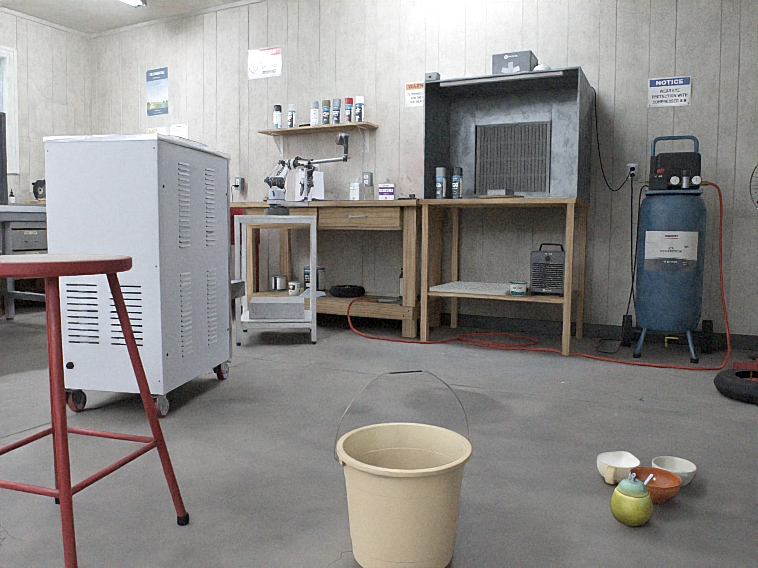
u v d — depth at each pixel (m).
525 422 2.203
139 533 1.369
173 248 2.190
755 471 1.737
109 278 1.291
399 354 3.373
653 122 3.663
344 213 3.973
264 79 4.925
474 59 4.134
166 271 2.143
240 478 1.689
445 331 4.129
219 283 2.604
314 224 3.563
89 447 1.900
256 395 2.528
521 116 3.858
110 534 1.361
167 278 2.151
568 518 1.465
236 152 5.109
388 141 4.472
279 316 3.665
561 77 3.444
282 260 4.857
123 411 2.280
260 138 4.987
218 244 2.585
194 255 2.361
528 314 4.105
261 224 4.281
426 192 3.735
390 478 1.138
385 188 4.368
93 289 2.143
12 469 1.708
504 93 3.889
